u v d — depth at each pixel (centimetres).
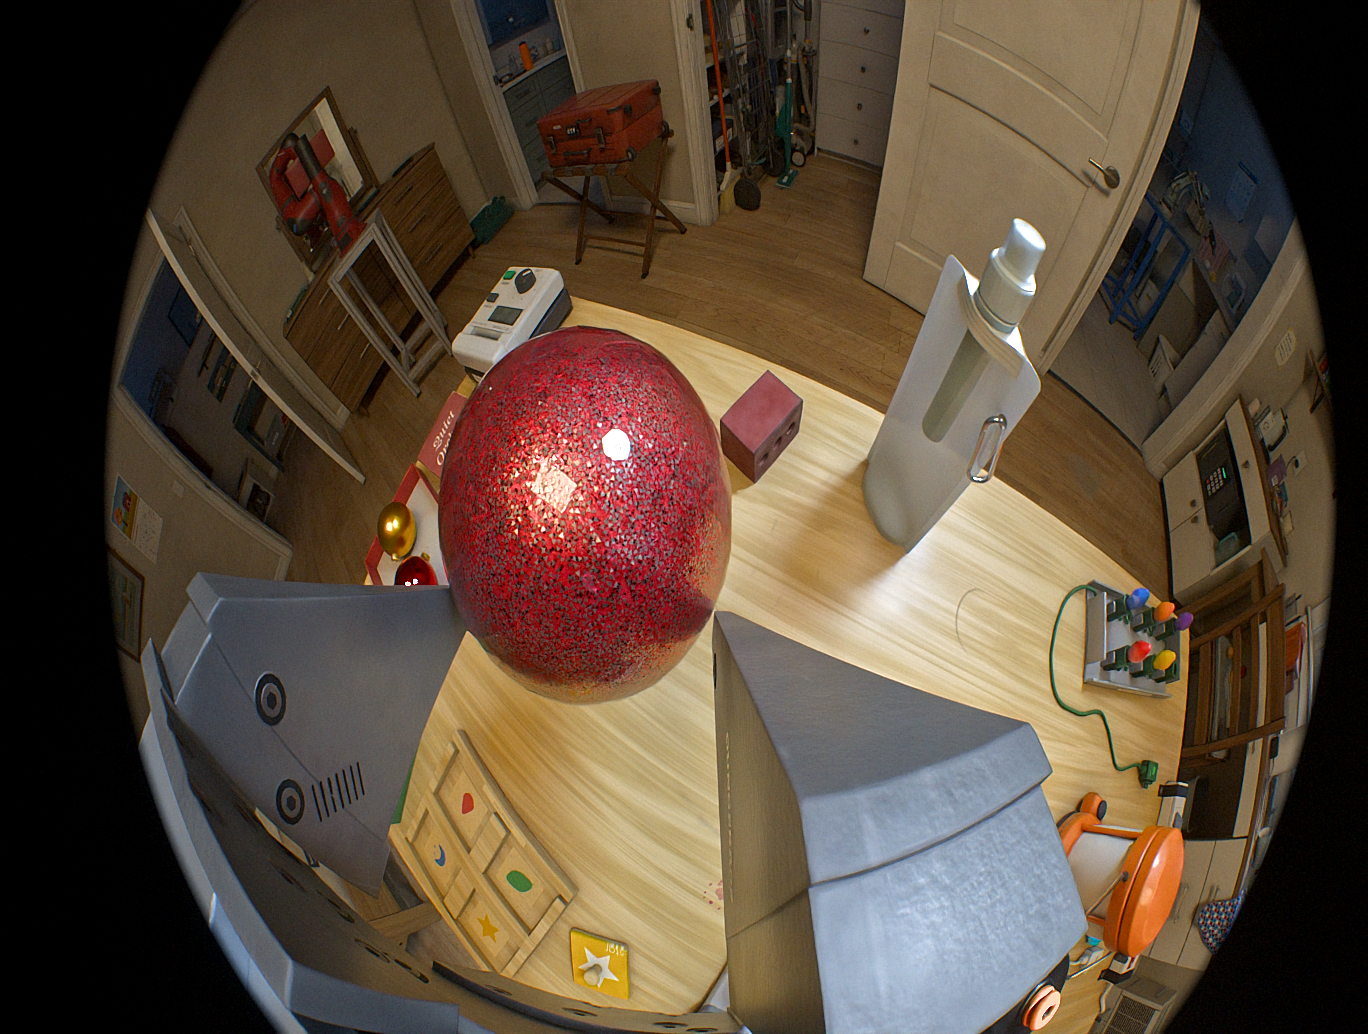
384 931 37.5
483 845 24.4
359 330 136.2
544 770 29.2
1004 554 32.6
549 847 26.1
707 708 30.9
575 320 51.1
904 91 81.3
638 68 117.6
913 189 107.6
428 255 167.0
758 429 34.8
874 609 32.6
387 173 133.2
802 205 182.0
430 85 126.9
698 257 168.2
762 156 189.1
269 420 153.6
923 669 29.9
